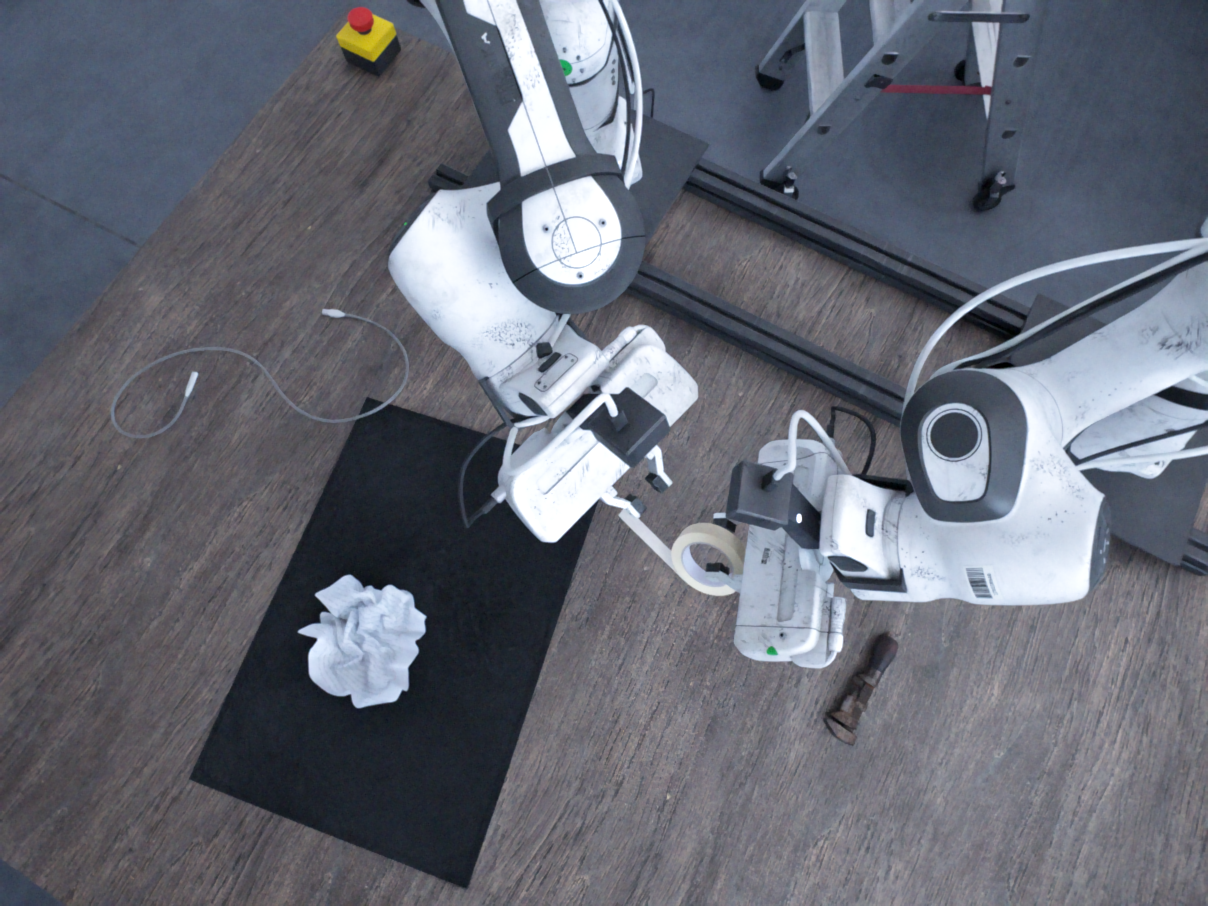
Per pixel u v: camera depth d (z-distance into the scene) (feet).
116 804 3.055
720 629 3.279
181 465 3.496
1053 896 2.969
